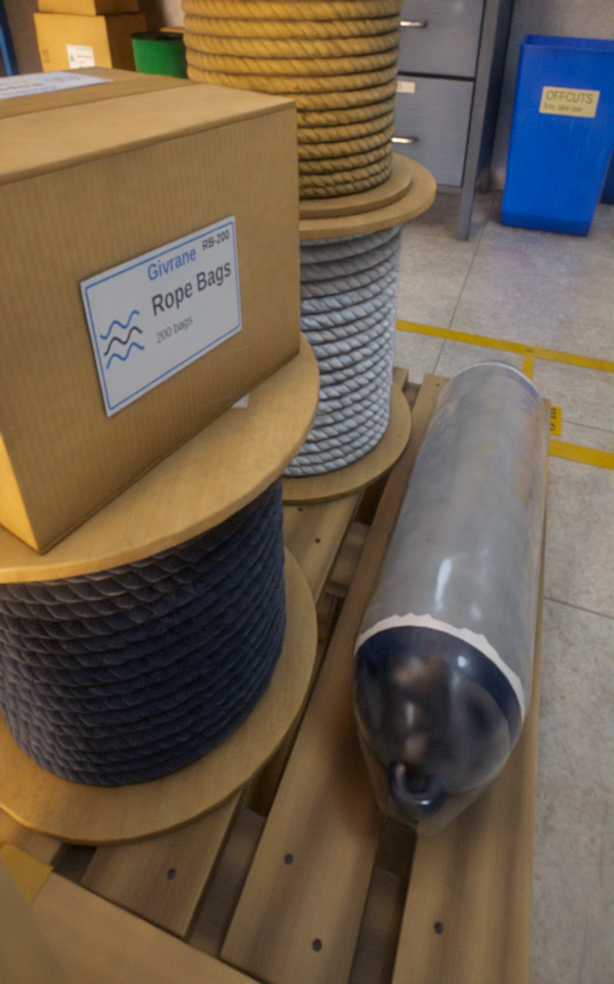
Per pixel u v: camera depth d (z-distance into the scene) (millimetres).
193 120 330
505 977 414
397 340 1424
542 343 1432
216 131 338
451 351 1390
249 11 539
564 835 621
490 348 1406
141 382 339
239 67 566
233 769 505
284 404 432
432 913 440
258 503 440
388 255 700
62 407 300
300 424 413
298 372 465
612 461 1093
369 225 606
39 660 406
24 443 287
